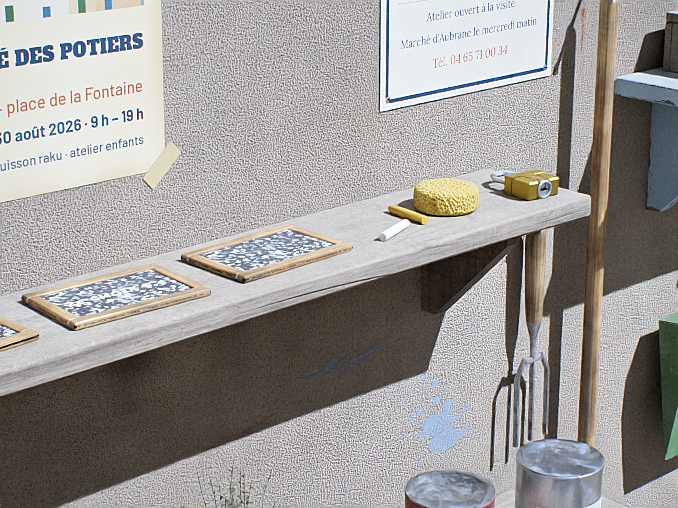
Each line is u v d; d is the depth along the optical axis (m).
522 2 1.934
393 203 1.812
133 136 1.584
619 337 2.245
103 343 1.407
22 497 1.596
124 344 1.422
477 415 2.067
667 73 2.111
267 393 1.797
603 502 2.057
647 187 2.203
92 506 1.661
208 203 1.672
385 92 1.810
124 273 1.554
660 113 2.159
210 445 1.755
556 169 2.059
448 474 1.869
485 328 2.036
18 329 1.408
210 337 1.718
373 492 1.962
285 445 1.836
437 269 1.904
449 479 1.857
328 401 1.868
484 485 1.841
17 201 1.510
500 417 2.101
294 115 1.726
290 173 1.742
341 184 1.799
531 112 1.998
